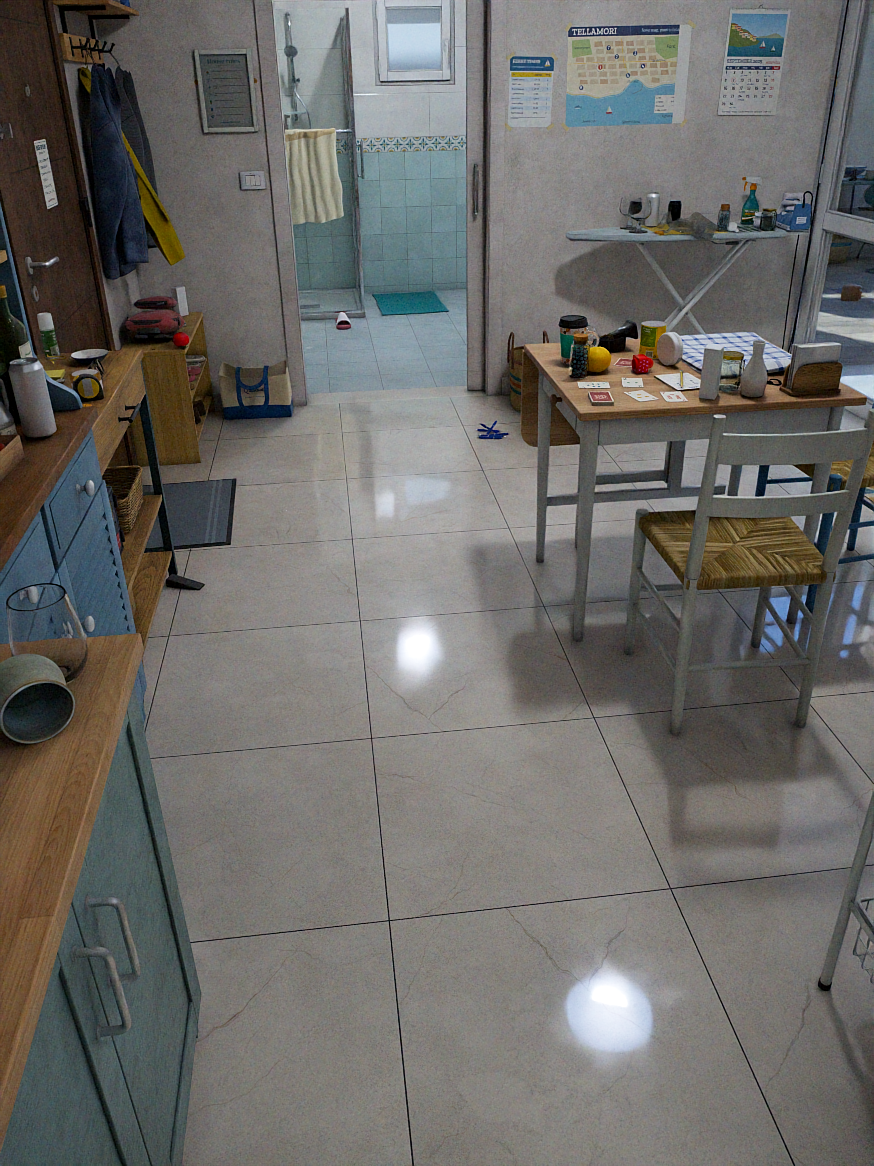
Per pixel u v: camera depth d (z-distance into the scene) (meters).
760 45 4.339
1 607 1.452
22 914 0.842
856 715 2.456
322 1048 1.633
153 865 1.355
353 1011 1.698
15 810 0.964
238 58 4.097
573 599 3.029
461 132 7.001
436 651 2.767
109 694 1.146
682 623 2.255
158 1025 1.308
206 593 3.106
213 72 4.111
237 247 4.482
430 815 2.150
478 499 3.761
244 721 2.479
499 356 4.895
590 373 2.704
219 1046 1.640
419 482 3.931
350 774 2.282
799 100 4.483
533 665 2.693
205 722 2.478
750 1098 1.538
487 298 4.754
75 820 0.950
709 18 4.263
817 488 2.643
